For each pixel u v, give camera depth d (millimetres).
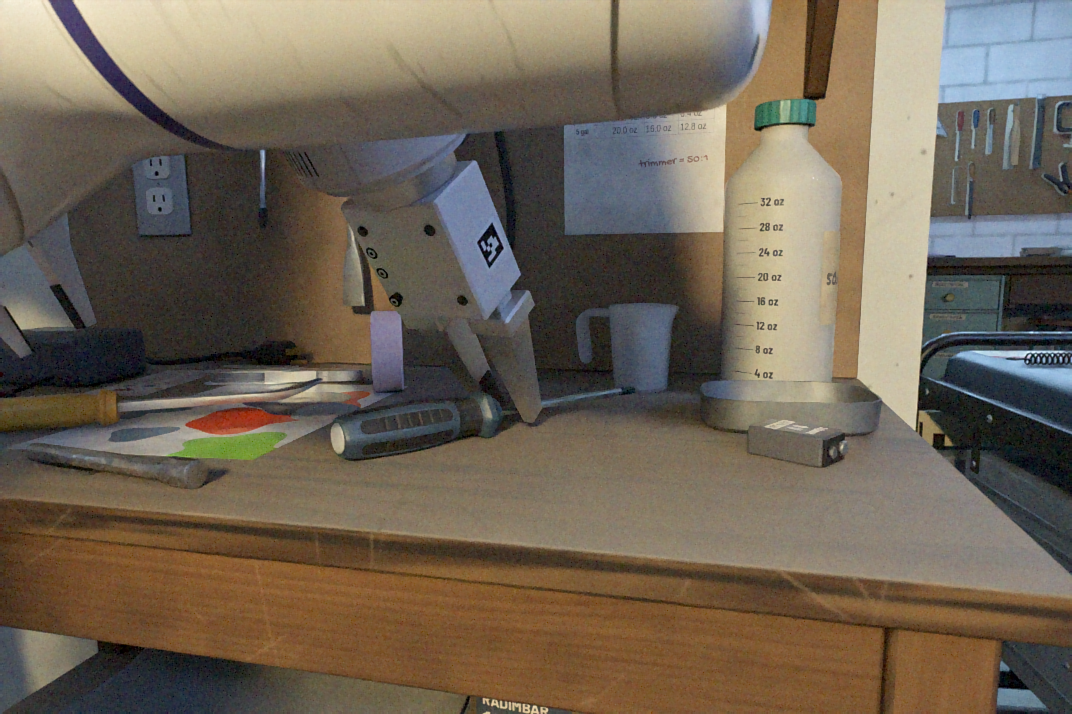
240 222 786
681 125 654
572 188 688
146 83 161
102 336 663
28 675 980
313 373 660
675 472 373
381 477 370
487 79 140
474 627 317
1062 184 3808
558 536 288
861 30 608
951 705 265
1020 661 995
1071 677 883
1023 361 1116
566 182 688
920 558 264
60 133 169
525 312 404
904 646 266
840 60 615
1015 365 1085
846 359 648
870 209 635
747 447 421
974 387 1151
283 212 771
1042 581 245
